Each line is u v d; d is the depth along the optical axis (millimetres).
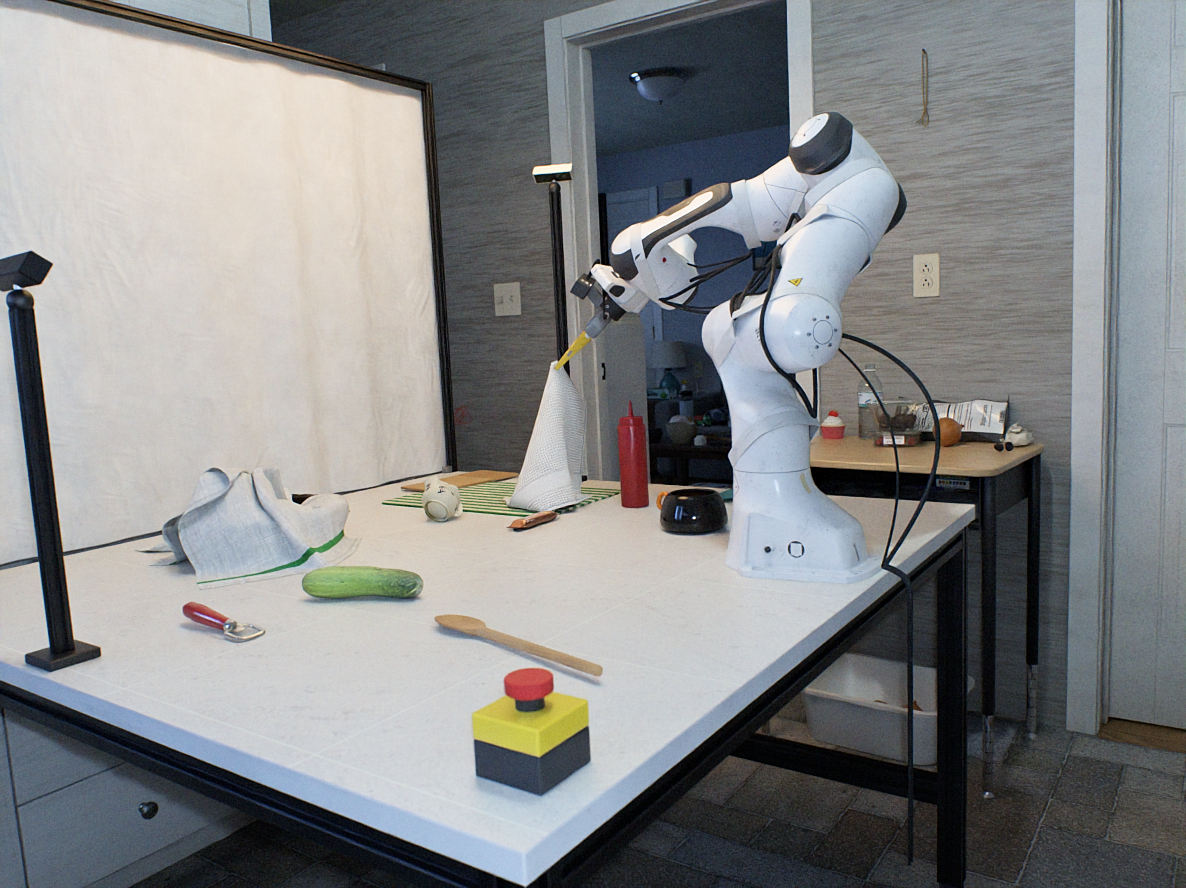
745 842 1986
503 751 727
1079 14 2207
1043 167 2309
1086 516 2340
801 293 1238
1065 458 2365
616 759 768
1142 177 2273
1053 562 2413
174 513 1833
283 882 1917
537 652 1000
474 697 914
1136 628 2407
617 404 3516
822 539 1267
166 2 2141
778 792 2191
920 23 2428
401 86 2275
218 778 883
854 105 2553
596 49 4399
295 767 780
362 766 777
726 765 2338
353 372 2170
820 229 1310
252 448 1974
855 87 2545
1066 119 2266
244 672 1013
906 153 2491
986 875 1823
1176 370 2285
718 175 6642
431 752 797
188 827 1924
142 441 1771
